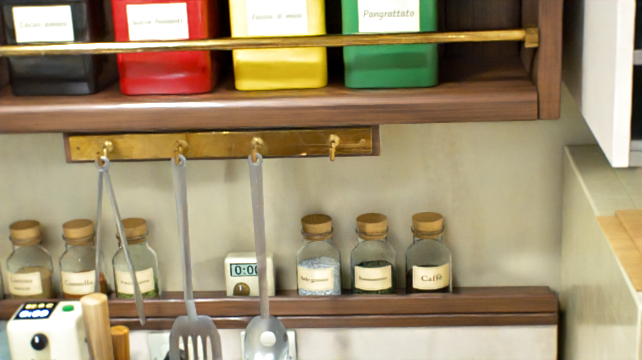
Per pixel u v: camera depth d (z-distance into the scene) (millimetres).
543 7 1413
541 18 1417
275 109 1471
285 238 1791
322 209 1772
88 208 1796
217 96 1485
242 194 1773
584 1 1435
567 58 1599
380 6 1474
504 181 1739
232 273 1750
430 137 1725
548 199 1743
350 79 1511
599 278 1397
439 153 1731
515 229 1761
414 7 1470
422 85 1501
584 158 1629
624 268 1242
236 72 1526
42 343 1459
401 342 1721
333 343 1729
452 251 1779
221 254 1806
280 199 1771
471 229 1766
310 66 1517
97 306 1249
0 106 1499
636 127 1345
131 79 1526
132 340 1749
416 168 1741
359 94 1466
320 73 1522
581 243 1539
